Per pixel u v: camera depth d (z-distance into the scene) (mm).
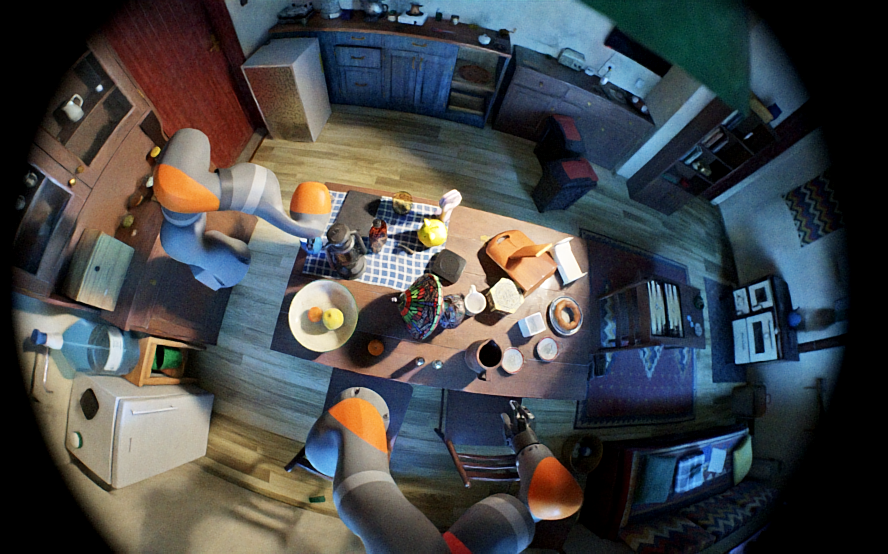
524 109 2251
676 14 95
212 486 1143
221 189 523
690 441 1399
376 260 1190
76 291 636
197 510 866
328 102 2254
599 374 1838
